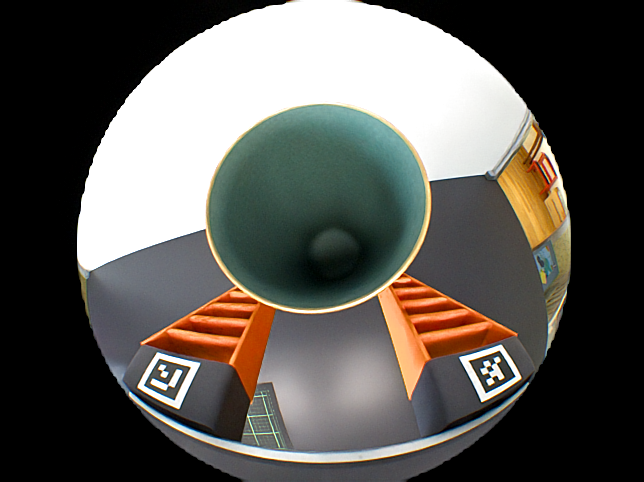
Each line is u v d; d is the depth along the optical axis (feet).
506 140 1.614
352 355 1.505
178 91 0.747
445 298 0.277
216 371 0.168
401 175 0.251
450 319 0.246
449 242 1.845
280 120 0.256
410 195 0.237
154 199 1.356
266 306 0.308
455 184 2.111
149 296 1.654
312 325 1.595
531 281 1.661
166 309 1.616
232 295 0.313
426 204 0.205
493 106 1.189
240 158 0.261
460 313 0.243
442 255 1.797
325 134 0.289
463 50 0.704
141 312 1.589
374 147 0.270
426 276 1.728
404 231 0.241
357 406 1.348
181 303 1.643
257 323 0.262
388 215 0.333
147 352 0.170
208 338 0.214
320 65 0.878
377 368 1.461
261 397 1.366
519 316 1.533
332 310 0.195
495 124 1.399
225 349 0.219
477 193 2.074
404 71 0.959
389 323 0.310
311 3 0.466
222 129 1.083
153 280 1.717
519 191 5.737
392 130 0.227
